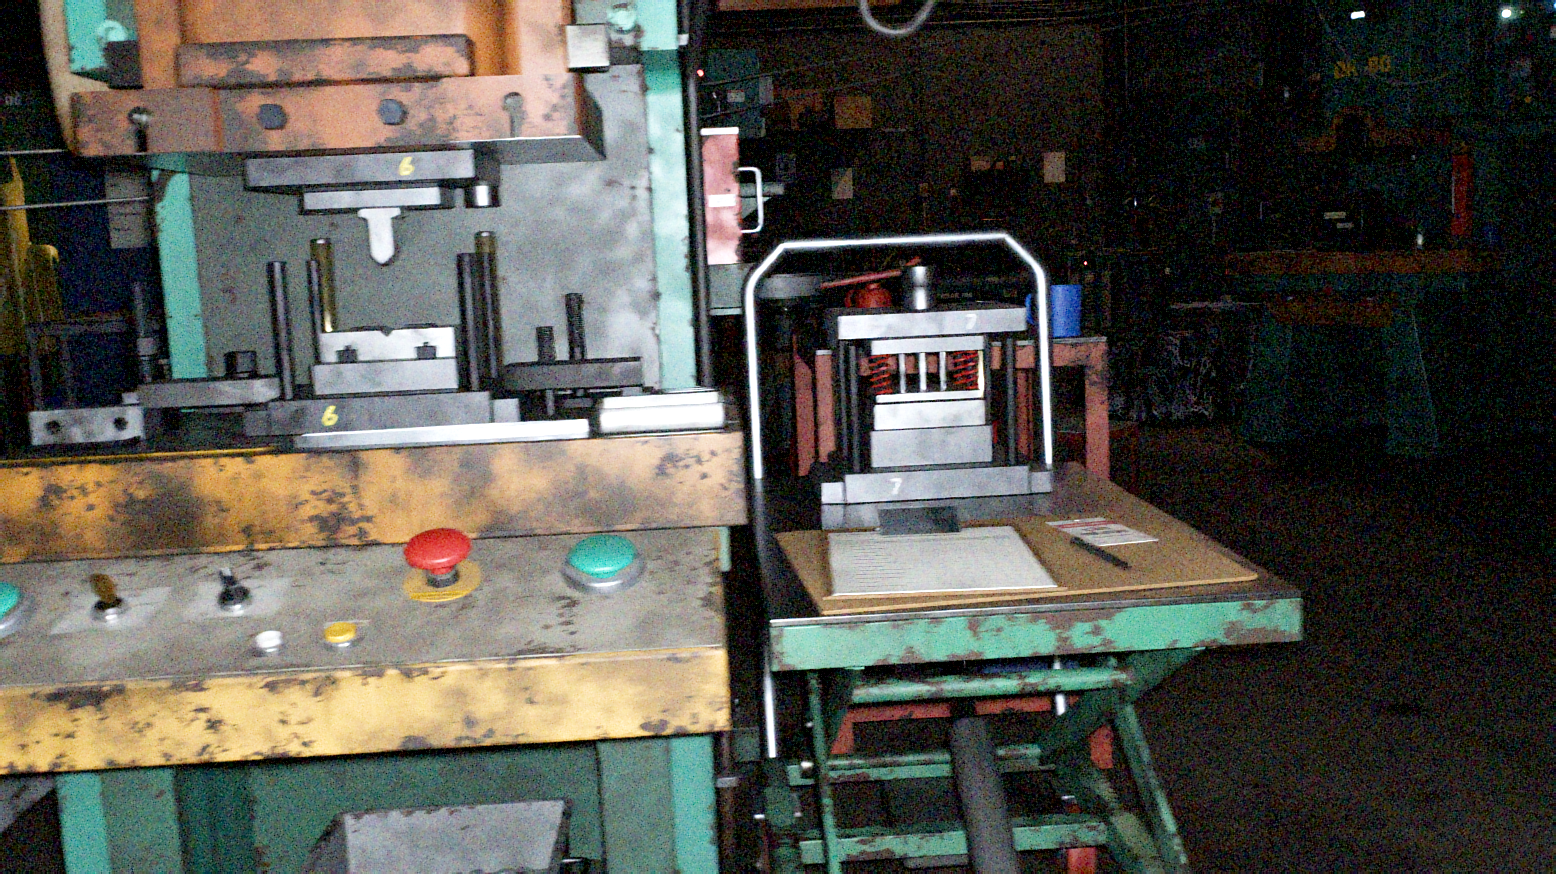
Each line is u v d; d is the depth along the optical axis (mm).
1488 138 6214
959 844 1906
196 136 1438
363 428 1606
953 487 1897
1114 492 1891
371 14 1475
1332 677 3134
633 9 1656
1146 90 13641
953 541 1587
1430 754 2662
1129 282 11750
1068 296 2562
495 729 1236
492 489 1472
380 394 1614
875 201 14297
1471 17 5987
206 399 1662
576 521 1481
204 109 1435
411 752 2021
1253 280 6562
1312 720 2871
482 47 1497
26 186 7227
